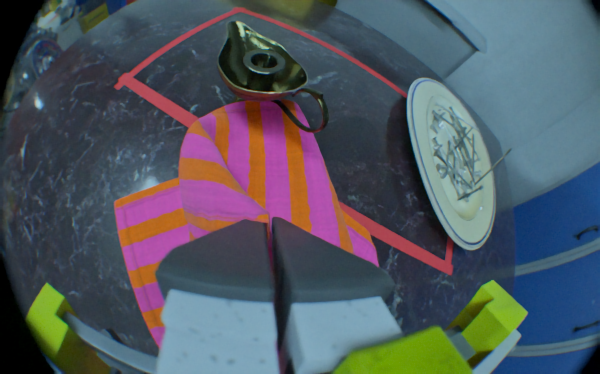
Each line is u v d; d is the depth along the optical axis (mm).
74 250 76
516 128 930
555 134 668
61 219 75
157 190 133
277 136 184
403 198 223
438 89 347
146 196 128
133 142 137
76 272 70
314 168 175
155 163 141
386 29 500
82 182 100
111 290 85
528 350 210
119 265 98
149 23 193
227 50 147
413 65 407
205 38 217
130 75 154
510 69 691
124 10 184
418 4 384
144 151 140
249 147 175
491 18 545
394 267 185
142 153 138
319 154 186
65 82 101
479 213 243
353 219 187
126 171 126
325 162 203
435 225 227
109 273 90
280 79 177
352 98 259
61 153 89
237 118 177
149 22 194
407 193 228
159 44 186
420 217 222
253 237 63
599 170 186
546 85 573
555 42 342
